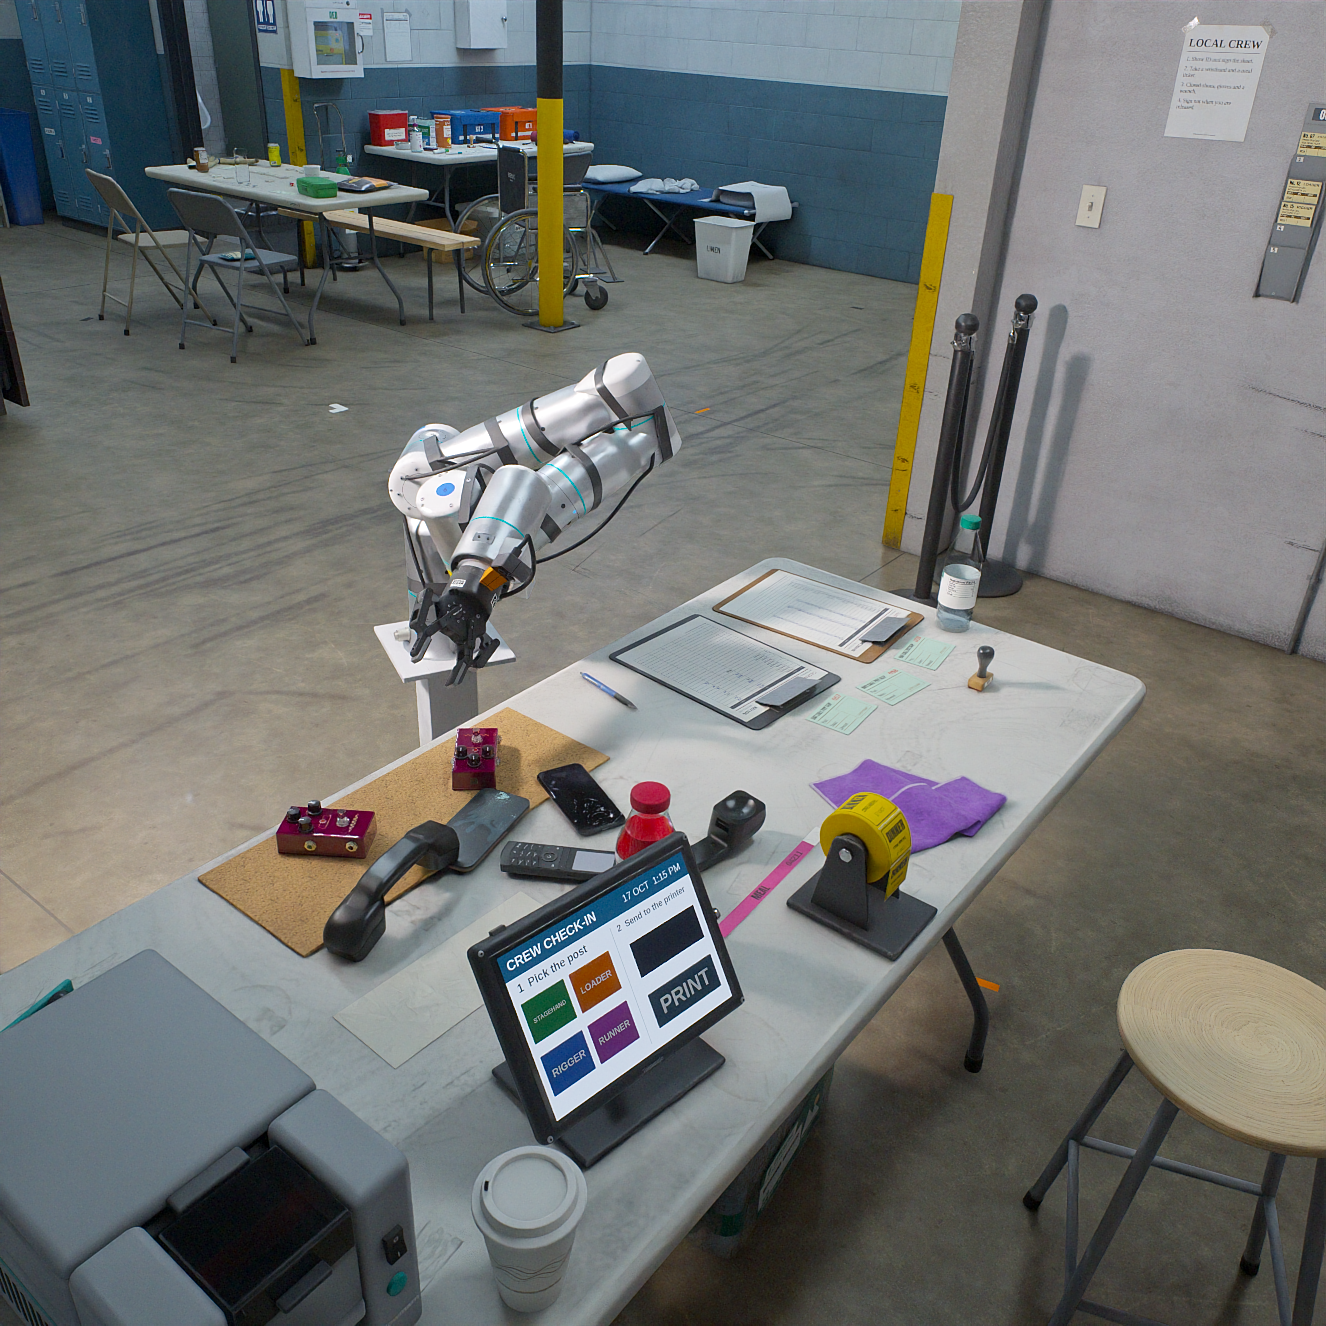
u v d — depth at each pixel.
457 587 1.671
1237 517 3.647
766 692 1.886
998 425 3.801
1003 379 3.679
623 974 1.142
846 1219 1.908
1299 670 3.592
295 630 3.552
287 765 2.941
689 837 1.559
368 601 3.738
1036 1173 1.999
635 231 9.695
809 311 7.499
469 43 8.238
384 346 6.363
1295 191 3.216
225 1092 0.925
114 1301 0.777
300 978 1.311
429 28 8.104
